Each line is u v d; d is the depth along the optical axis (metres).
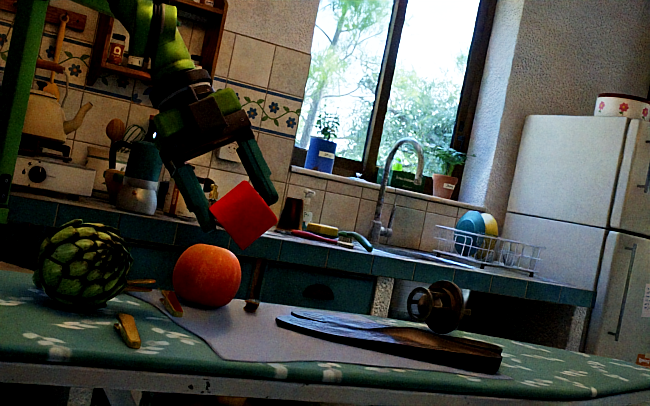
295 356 0.858
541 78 3.652
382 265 2.581
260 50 3.006
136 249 2.243
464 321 3.511
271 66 3.033
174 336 0.843
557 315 3.090
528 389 0.952
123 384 0.725
